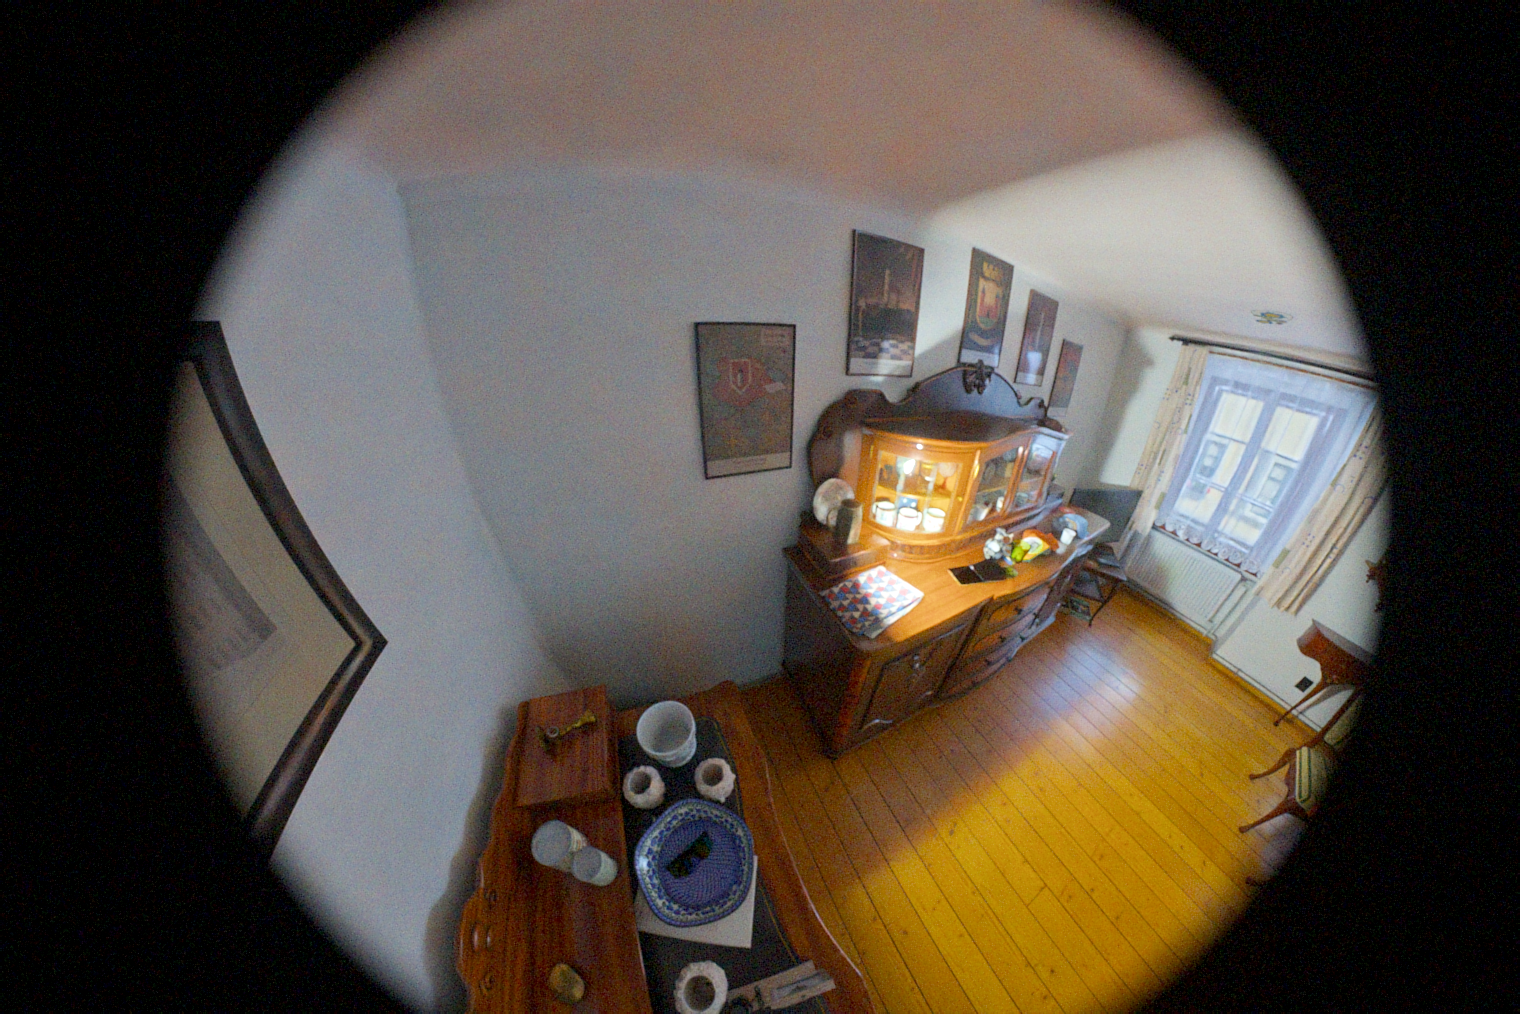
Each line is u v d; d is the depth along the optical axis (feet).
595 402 2.979
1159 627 6.555
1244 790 2.626
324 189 0.815
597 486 3.361
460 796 1.575
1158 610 7.109
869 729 4.475
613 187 2.137
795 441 4.082
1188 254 2.101
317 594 0.987
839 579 4.050
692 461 3.680
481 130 1.279
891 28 0.870
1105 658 6.031
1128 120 0.960
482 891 1.127
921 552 4.318
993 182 2.195
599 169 1.993
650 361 3.017
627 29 0.850
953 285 3.861
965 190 2.463
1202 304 3.186
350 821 0.764
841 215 2.956
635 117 1.572
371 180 1.127
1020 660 6.381
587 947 1.269
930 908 2.785
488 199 1.778
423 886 0.943
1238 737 3.444
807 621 4.505
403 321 1.794
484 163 1.565
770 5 0.791
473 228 1.837
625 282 2.585
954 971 2.083
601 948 1.282
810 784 4.489
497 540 3.121
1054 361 5.508
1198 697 4.513
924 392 4.392
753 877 1.944
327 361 1.126
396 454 1.778
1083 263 3.481
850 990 1.224
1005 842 3.349
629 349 2.886
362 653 1.172
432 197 1.560
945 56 0.983
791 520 4.634
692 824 2.229
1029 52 0.801
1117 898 2.237
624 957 1.259
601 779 2.127
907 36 0.903
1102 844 2.922
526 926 1.265
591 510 3.448
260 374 0.720
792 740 5.186
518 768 2.071
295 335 0.886
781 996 1.062
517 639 3.261
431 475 2.201
